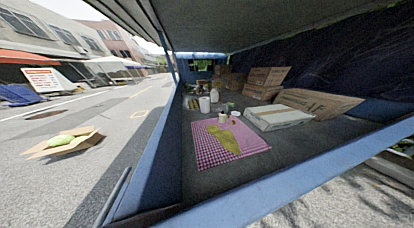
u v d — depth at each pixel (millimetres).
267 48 1244
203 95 1432
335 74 729
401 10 479
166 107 436
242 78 1539
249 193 128
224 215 110
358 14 589
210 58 2233
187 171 369
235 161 402
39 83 3702
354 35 619
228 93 1498
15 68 6081
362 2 554
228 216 109
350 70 658
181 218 108
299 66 945
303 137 524
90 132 1319
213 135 562
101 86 6618
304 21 767
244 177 342
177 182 284
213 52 2066
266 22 762
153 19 596
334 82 742
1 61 3459
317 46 795
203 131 601
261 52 1335
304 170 154
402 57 505
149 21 689
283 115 592
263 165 382
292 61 985
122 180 182
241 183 325
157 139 234
